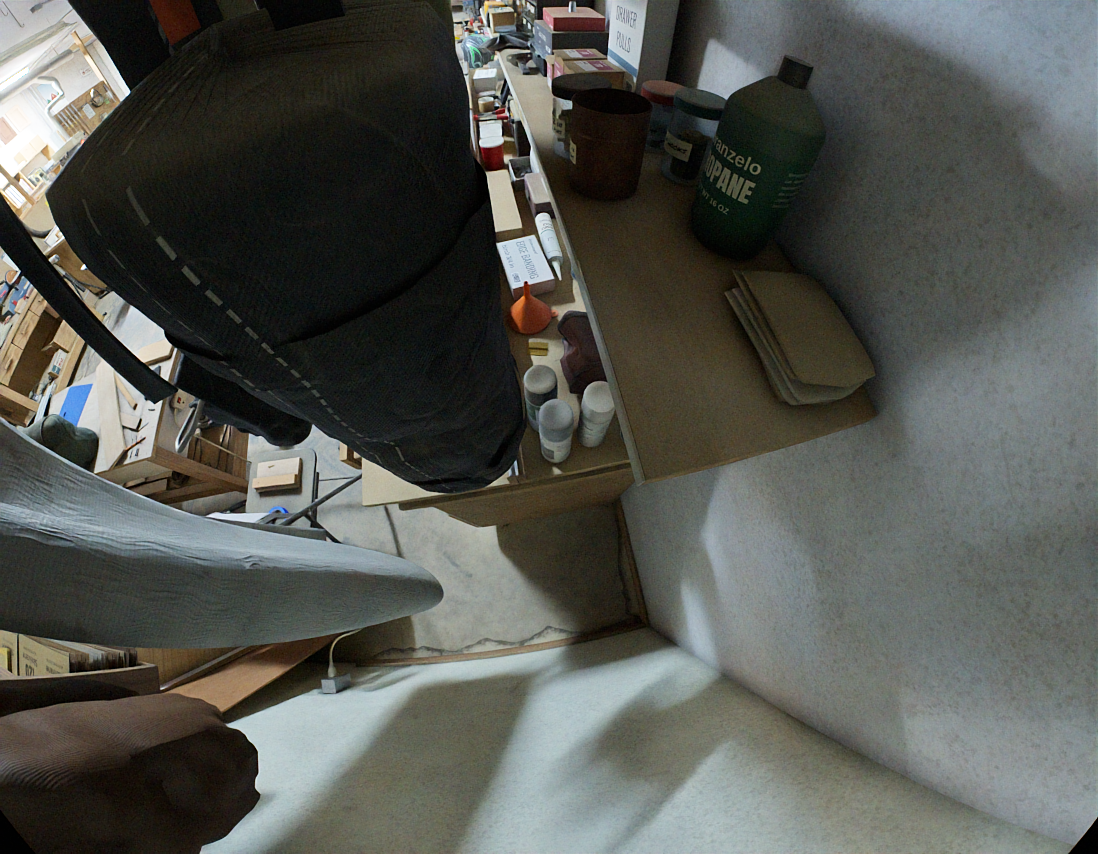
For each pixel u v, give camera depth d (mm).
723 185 283
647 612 1300
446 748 532
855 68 182
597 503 1394
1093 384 81
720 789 295
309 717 649
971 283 158
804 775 260
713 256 348
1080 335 86
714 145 273
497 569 1467
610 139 313
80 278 2134
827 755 275
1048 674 82
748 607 546
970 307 163
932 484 213
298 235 67
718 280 333
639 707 609
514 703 750
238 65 58
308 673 1060
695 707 543
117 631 150
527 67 605
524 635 1346
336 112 55
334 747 508
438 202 89
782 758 310
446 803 351
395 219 81
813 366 247
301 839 227
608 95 331
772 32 243
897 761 193
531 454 784
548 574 1458
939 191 161
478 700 794
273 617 334
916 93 144
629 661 922
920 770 161
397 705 774
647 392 280
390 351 112
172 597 211
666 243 355
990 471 159
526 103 527
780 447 266
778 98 203
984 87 95
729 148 254
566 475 854
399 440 191
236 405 279
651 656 919
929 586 208
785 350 257
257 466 1201
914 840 100
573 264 354
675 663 811
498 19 801
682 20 368
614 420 817
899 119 168
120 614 157
